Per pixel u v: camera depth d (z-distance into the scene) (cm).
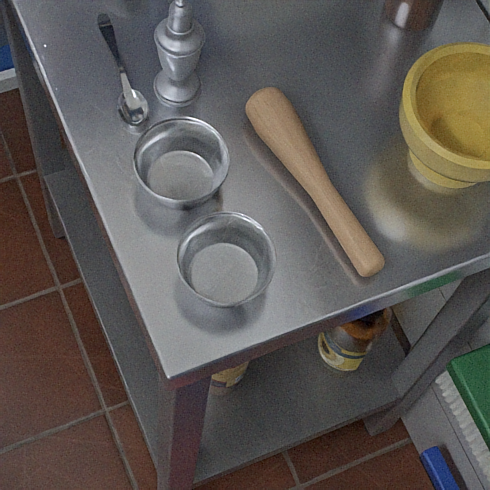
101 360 172.7
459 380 119.4
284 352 148.6
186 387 90.6
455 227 89.5
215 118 92.2
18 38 124.8
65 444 166.2
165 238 86.7
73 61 93.6
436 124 91.3
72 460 165.2
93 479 164.1
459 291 115.5
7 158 187.7
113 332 147.8
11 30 123.0
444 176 86.0
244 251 86.7
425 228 89.2
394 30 98.1
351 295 85.9
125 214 87.4
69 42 94.5
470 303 113.8
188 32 84.2
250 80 94.3
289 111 88.9
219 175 87.8
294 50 96.2
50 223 177.7
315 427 144.2
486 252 88.7
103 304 149.5
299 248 87.4
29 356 172.0
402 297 88.8
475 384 118.9
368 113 93.8
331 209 86.5
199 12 97.1
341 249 87.7
